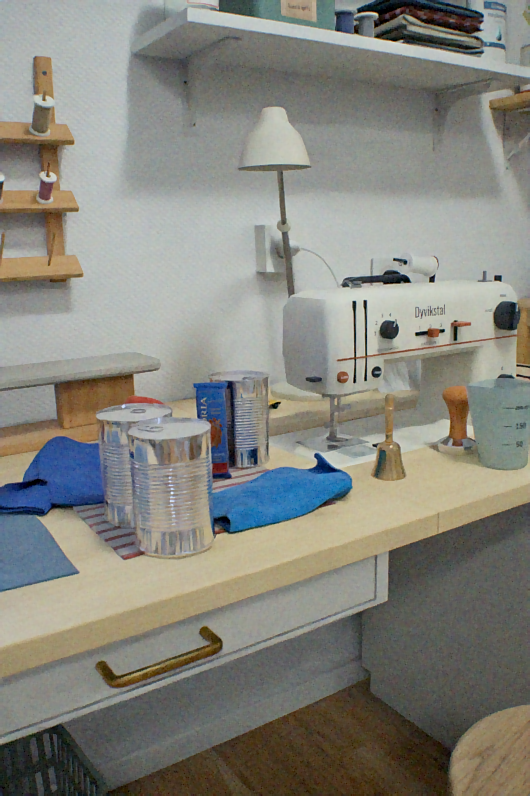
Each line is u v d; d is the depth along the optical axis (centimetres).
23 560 63.8
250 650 66.3
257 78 127.6
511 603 122.6
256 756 142.3
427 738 146.0
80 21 109.2
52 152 108.7
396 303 93.3
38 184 109.9
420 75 134.9
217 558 63.6
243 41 109.0
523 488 80.3
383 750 142.9
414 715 150.0
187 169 123.1
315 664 158.9
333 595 70.9
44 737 125.4
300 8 110.6
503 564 123.1
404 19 123.5
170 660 57.8
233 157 127.6
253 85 127.4
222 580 59.6
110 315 119.8
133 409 73.4
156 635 60.4
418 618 143.5
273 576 62.4
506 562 122.4
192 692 141.6
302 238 134.2
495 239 168.7
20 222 109.4
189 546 64.0
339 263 144.4
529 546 117.8
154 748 137.3
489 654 128.4
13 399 113.2
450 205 158.8
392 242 151.2
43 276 108.0
